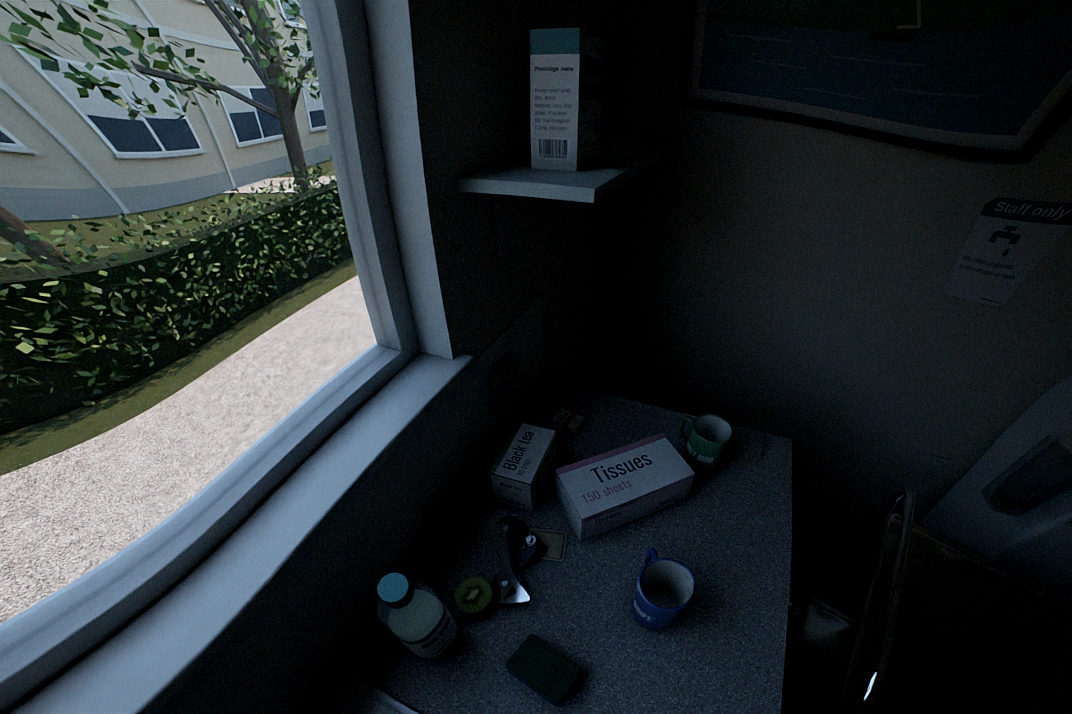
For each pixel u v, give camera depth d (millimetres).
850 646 628
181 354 2924
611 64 952
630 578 616
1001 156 774
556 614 565
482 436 796
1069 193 786
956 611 663
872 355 1215
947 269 974
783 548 651
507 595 571
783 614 554
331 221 4068
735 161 1056
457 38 433
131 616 294
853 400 1331
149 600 302
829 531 1623
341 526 459
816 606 1141
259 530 376
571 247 1026
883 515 874
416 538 636
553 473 786
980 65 717
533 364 964
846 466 1499
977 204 857
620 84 1036
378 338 617
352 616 498
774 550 649
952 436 1244
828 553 1535
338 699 432
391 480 546
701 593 592
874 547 1537
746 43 855
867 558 1497
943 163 841
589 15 749
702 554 649
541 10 580
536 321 920
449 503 730
